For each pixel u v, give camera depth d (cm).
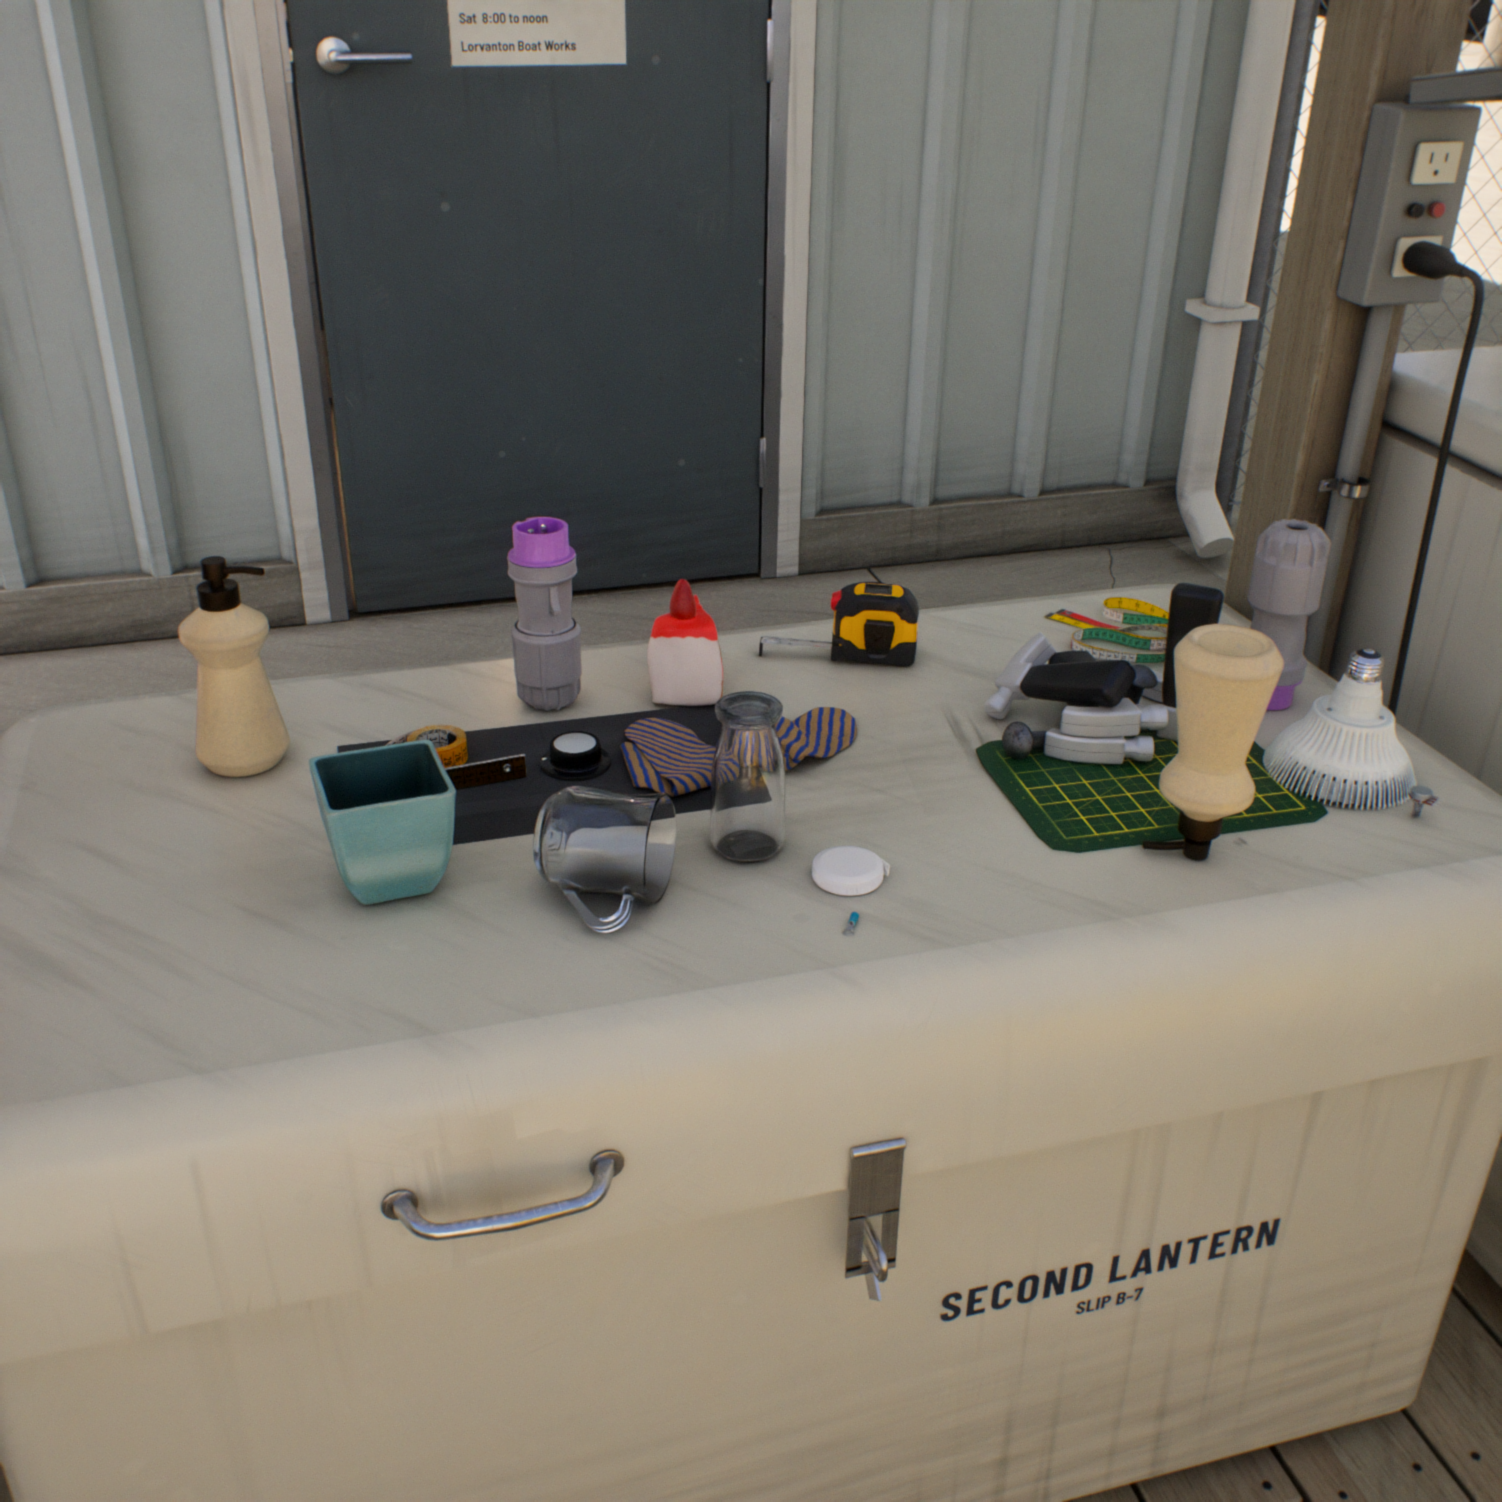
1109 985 107.4
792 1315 115.6
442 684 142.4
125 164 258.4
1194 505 333.8
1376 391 153.9
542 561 130.8
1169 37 298.2
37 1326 93.4
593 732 133.9
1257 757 131.0
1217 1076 113.0
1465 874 116.4
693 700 137.7
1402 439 155.3
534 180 275.5
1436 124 137.0
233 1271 95.6
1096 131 302.9
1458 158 138.5
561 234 281.1
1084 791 125.6
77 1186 90.3
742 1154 103.1
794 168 286.6
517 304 284.7
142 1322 95.5
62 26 244.6
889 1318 118.9
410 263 276.1
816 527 322.8
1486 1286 163.1
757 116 281.1
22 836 118.4
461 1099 96.2
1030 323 317.4
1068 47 291.5
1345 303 148.2
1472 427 145.0
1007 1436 130.4
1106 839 119.4
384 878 108.6
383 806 105.4
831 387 312.2
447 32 260.6
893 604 143.6
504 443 296.2
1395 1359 141.8
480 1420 111.4
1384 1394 144.1
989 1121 108.4
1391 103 138.3
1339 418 154.1
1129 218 313.3
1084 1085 109.4
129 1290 94.0
